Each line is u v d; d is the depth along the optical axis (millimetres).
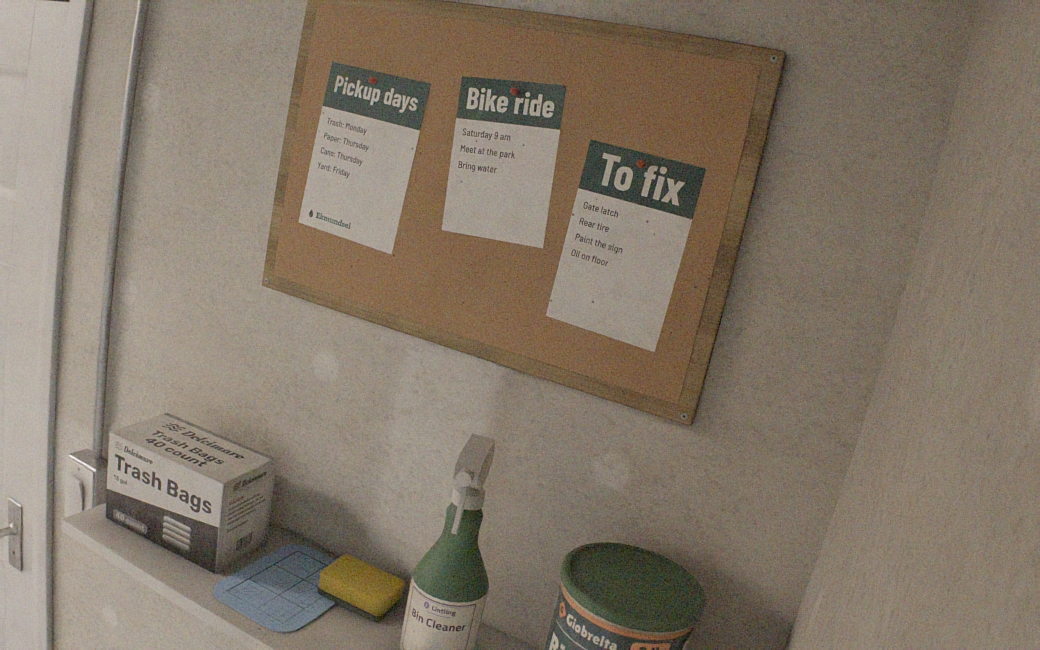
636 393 847
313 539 1081
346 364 1018
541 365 889
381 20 918
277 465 1091
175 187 1110
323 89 964
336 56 950
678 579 788
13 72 1261
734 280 803
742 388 813
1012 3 465
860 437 753
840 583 550
